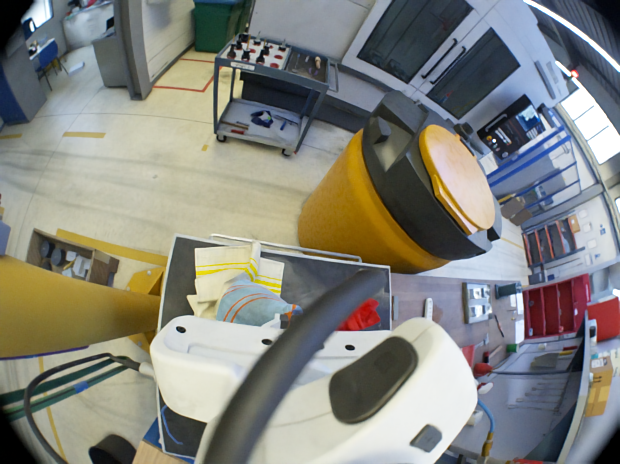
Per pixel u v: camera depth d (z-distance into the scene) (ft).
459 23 2.938
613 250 4.641
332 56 4.910
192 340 0.388
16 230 1.939
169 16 3.926
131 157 4.512
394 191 2.415
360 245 3.452
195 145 5.415
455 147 2.484
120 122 4.600
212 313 1.498
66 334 0.778
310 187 6.355
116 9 1.757
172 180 4.845
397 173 2.282
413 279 2.947
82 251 2.957
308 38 4.381
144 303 2.631
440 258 2.864
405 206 2.380
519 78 3.725
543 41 1.978
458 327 3.012
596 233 6.560
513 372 2.411
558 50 6.074
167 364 0.271
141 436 2.299
